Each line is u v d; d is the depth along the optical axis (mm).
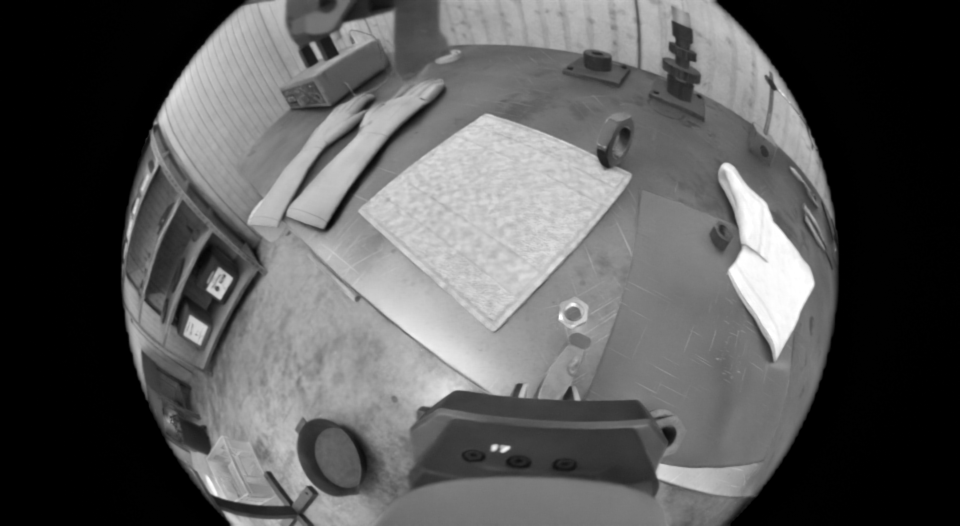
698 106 350
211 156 1167
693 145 317
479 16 575
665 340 212
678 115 357
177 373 1190
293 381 1216
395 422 1045
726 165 261
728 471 119
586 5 392
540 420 104
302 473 943
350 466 954
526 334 246
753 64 178
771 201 239
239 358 1361
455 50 623
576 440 90
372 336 1262
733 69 260
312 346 1298
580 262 268
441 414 112
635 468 65
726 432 144
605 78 422
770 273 196
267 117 1451
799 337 144
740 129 323
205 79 689
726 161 291
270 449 1020
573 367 162
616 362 215
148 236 757
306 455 945
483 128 398
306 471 869
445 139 408
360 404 1107
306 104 687
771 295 183
